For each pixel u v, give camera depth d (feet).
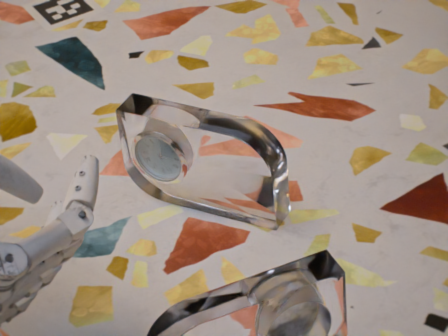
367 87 2.832
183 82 2.913
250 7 3.155
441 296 2.285
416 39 2.972
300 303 2.113
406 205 2.496
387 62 2.905
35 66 3.023
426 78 2.840
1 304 1.916
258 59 2.963
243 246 2.441
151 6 3.202
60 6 3.240
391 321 2.246
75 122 2.823
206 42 3.042
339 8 3.114
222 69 2.942
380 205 2.503
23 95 2.928
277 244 2.437
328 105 2.790
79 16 3.192
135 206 2.567
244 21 3.104
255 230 2.475
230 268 2.394
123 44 3.068
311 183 2.577
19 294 1.945
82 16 3.190
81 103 2.881
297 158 2.647
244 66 2.944
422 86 2.817
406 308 2.269
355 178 2.577
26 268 1.827
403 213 2.477
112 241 2.487
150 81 2.928
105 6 3.222
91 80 2.953
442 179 2.551
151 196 2.589
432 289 2.302
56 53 3.062
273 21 3.092
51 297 2.373
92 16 3.187
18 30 3.164
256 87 2.871
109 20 3.164
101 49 3.059
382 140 2.671
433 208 2.482
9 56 3.070
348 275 2.351
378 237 2.428
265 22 3.092
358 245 2.414
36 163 2.713
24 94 2.931
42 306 2.356
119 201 2.585
